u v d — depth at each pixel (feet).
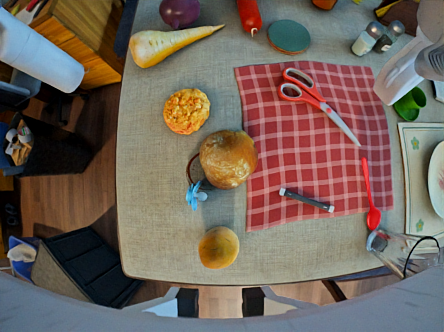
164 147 1.102
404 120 0.964
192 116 1.025
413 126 0.941
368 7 1.037
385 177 0.956
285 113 1.046
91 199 3.739
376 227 0.934
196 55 1.128
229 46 1.111
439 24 0.249
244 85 1.079
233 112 1.077
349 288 3.074
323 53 1.049
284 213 1.008
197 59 1.124
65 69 1.026
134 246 1.080
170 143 1.100
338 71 1.029
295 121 1.038
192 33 1.050
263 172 1.035
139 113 1.136
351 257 0.948
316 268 0.967
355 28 1.038
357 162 0.985
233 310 3.282
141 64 1.020
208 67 1.113
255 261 1.006
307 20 1.076
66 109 4.010
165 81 1.134
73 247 2.825
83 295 2.181
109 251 3.464
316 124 1.025
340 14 1.056
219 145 0.879
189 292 0.246
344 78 1.023
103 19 2.580
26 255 3.420
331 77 1.032
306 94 1.005
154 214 1.080
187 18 0.977
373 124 0.987
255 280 0.997
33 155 2.271
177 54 1.142
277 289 3.237
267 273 0.994
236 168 0.863
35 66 0.806
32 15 1.471
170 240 1.061
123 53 2.606
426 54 0.306
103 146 3.790
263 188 1.029
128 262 1.077
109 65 3.013
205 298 3.354
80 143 3.559
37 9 1.438
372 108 0.993
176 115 1.040
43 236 3.856
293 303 0.189
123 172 1.119
